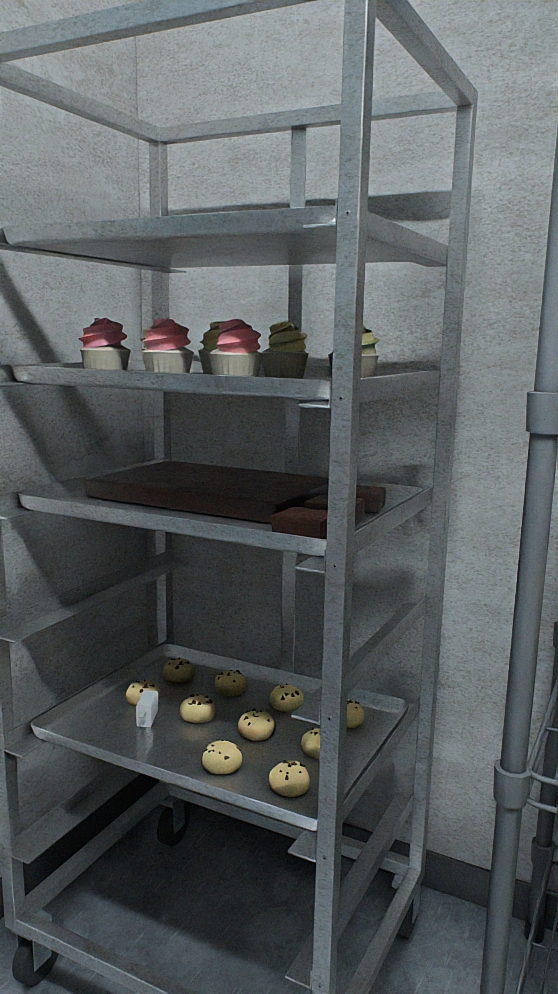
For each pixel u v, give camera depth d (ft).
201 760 3.299
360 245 2.230
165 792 4.621
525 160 3.497
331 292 4.045
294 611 4.067
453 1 3.514
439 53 2.681
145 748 3.386
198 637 4.883
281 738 3.492
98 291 4.272
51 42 2.575
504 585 3.904
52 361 4.016
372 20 2.121
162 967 3.820
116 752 3.349
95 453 4.406
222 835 4.836
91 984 3.712
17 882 3.545
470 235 3.668
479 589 3.969
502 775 2.416
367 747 3.430
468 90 3.063
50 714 3.572
